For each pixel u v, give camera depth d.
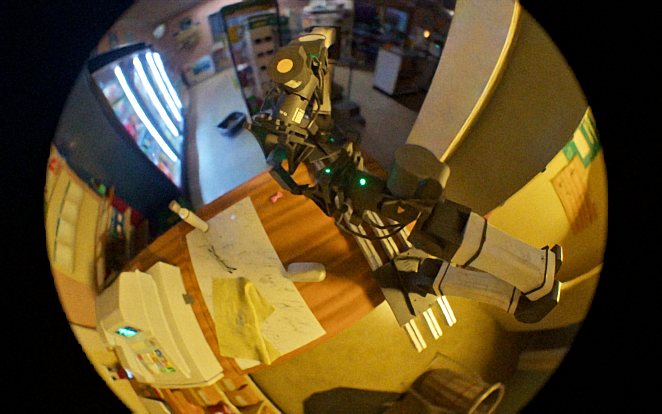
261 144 0.330
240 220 0.564
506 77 0.165
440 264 0.317
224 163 1.877
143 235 0.987
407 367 0.938
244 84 1.400
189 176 1.801
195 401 0.318
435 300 0.413
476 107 0.244
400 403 0.735
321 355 1.034
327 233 0.552
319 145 0.667
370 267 0.503
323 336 0.408
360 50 3.489
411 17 4.658
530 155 0.210
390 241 0.509
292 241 0.538
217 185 1.729
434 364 0.911
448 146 0.366
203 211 0.578
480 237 0.161
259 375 0.905
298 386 0.880
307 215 0.579
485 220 0.170
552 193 0.423
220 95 2.839
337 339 1.101
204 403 0.332
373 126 2.193
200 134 2.196
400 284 0.443
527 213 0.686
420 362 0.946
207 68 3.378
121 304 0.149
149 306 0.248
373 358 1.011
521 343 0.682
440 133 0.367
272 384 0.871
